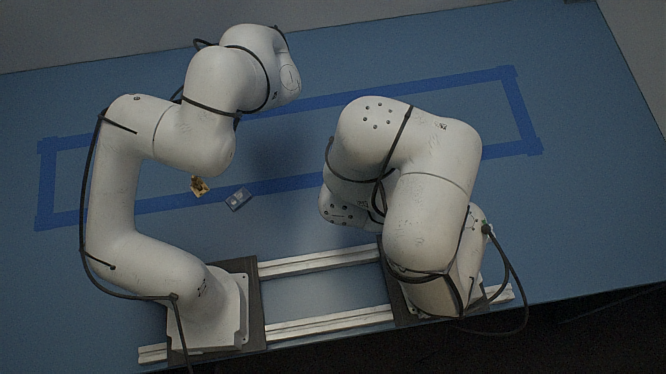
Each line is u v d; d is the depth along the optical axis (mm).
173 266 685
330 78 1185
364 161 568
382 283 991
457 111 1144
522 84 1169
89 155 649
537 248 1014
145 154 646
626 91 1157
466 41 1221
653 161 1086
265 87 702
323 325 932
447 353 1646
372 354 1649
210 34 1203
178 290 681
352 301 978
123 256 690
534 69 1185
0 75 1205
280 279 998
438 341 1662
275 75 737
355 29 1241
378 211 668
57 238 1040
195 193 1069
